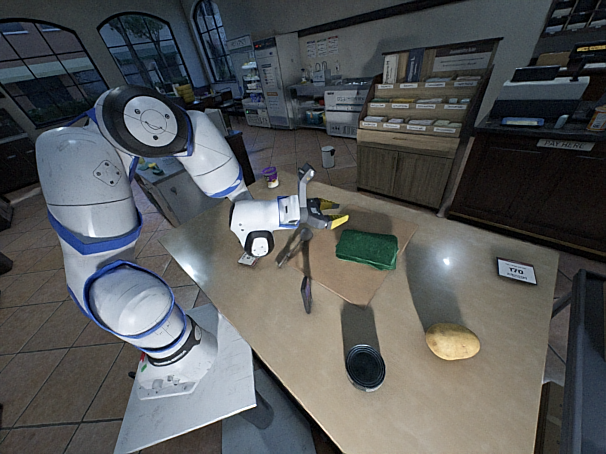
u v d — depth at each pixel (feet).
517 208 5.375
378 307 1.997
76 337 5.686
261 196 3.855
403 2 10.000
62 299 6.804
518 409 1.365
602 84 6.926
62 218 1.094
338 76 13.603
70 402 4.530
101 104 1.070
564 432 1.399
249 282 2.446
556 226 5.119
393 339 1.775
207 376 1.981
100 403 4.426
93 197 1.107
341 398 1.540
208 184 1.582
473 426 1.340
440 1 9.178
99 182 1.113
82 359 5.201
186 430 1.715
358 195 3.409
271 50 13.401
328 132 13.869
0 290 7.532
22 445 4.101
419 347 1.703
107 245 1.189
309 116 15.200
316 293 2.207
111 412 4.275
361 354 1.643
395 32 10.771
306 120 15.827
